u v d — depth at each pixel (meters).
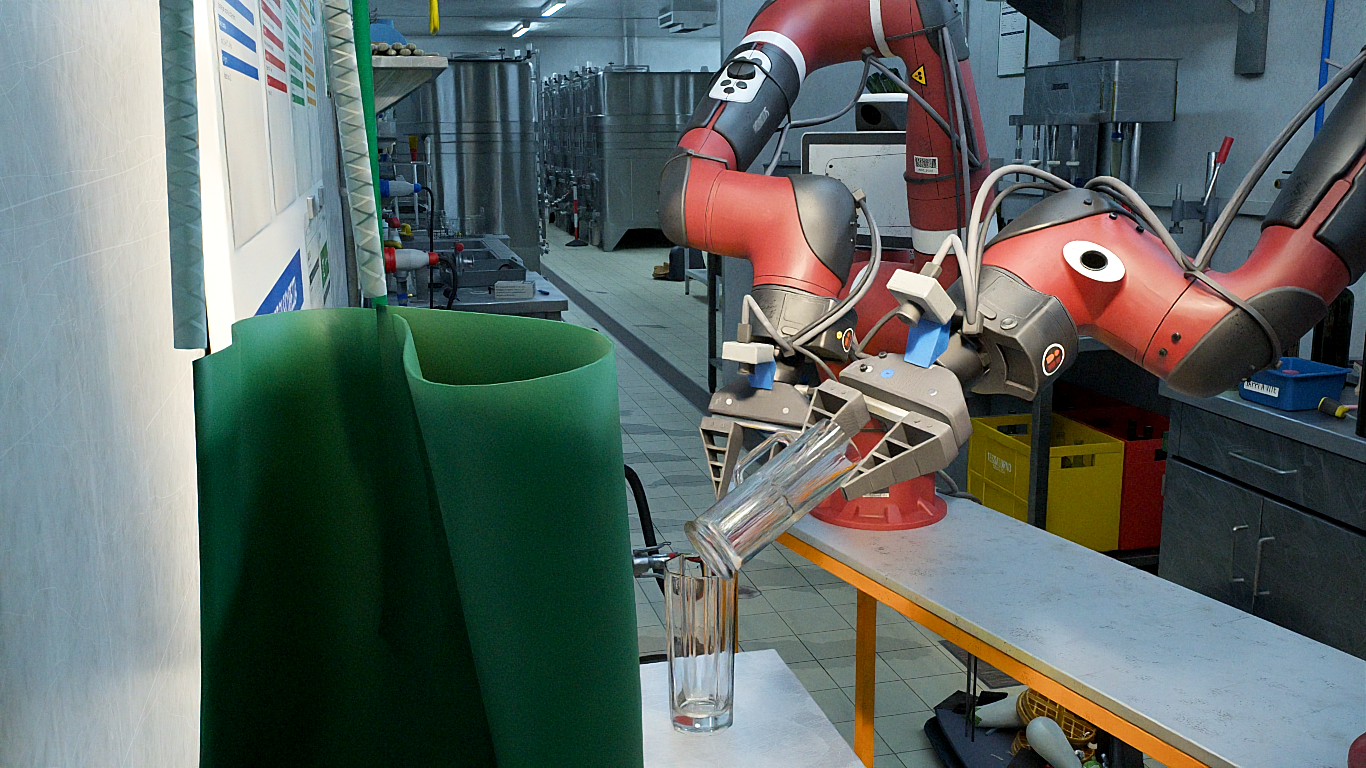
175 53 0.211
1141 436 3.751
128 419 0.391
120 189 0.401
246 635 0.263
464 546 0.229
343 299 2.376
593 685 0.240
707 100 1.307
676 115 14.743
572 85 16.054
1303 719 1.171
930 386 0.831
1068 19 4.371
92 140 0.366
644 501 3.464
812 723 1.123
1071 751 2.651
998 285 0.862
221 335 0.556
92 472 0.341
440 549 0.288
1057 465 3.534
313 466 0.288
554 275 12.568
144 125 0.449
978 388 0.895
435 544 0.288
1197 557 2.756
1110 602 1.463
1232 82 3.594
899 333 1.579
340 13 0.254
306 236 1.101
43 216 0.308
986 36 5.012
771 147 6.081
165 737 0.418
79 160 0.348
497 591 0.229
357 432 0.291
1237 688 1.236
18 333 0.281
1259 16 3.432
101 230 0.370
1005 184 4.891
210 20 0.536
